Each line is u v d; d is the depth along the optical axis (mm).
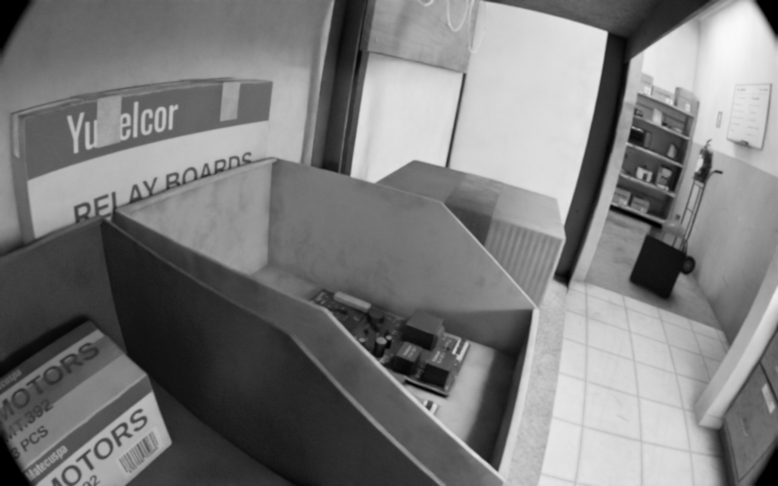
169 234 299
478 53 1348
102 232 228
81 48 241
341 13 559
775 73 1680
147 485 178
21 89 194
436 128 1293
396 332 377
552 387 342
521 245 379
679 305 2551
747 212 2239
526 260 383
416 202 364
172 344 222
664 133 4424
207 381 215
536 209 427
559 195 1401
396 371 328
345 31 577
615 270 2964
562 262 560
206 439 230
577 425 1413
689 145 3964
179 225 308
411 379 321
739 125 2488
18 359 166
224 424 227
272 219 435
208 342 198
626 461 1212
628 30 367
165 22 322
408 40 792
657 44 4022
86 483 137
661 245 2557
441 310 392
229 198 362
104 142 224
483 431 283
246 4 417
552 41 1219
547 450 1287
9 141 200
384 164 997
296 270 445
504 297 362
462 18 1066
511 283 355
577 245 542
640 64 2020
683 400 1543
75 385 157
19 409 121
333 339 189
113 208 251
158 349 237
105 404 157
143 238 230
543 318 453
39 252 179
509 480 242
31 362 154
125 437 172
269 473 219
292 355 168
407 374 326
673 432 1338
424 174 473
